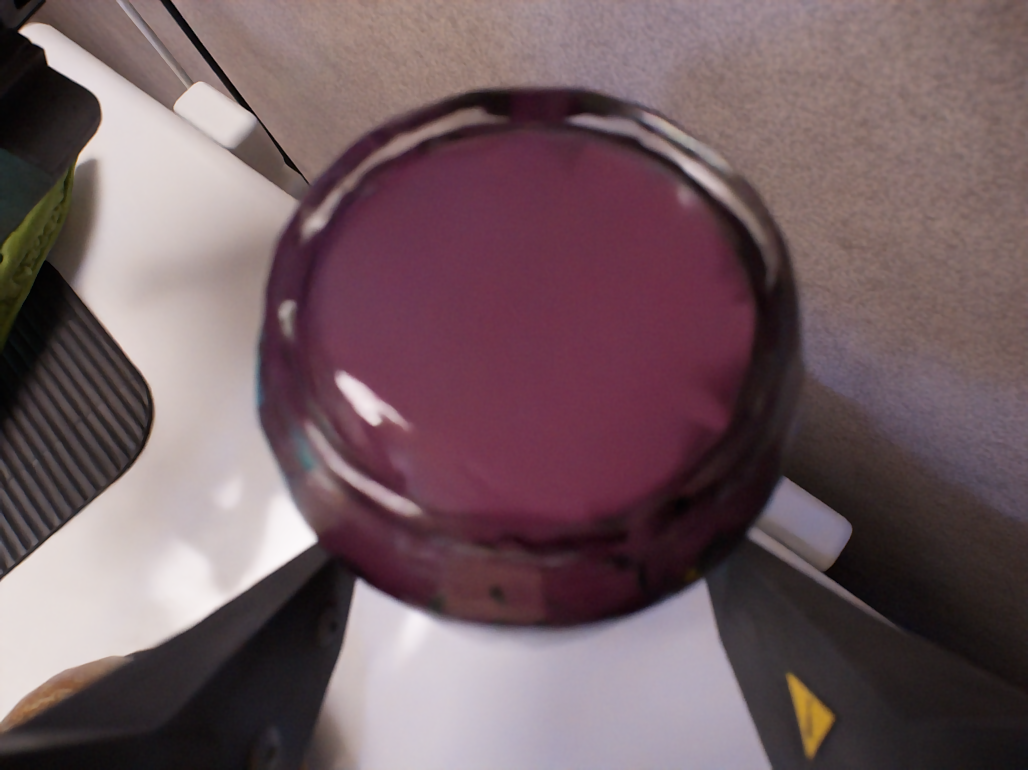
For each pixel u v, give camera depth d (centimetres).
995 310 22.2
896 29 16.7
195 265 27.9
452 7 28.2
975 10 15.2
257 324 26.9
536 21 25.4
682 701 21.6
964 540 38.0
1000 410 26.3
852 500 44.1
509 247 8.3
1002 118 16.8
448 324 7.9
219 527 24.5
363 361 7.7
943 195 19.9
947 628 52.9
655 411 7.5
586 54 25.1
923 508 38.1
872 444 35.8
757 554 10.5
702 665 21.9
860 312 27.1
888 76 17.9
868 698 7.4
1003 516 32.9
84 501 25.0
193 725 7.3
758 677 10.0
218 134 31.7
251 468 25.1
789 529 24.3
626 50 23.6
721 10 19.6
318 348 7.8
